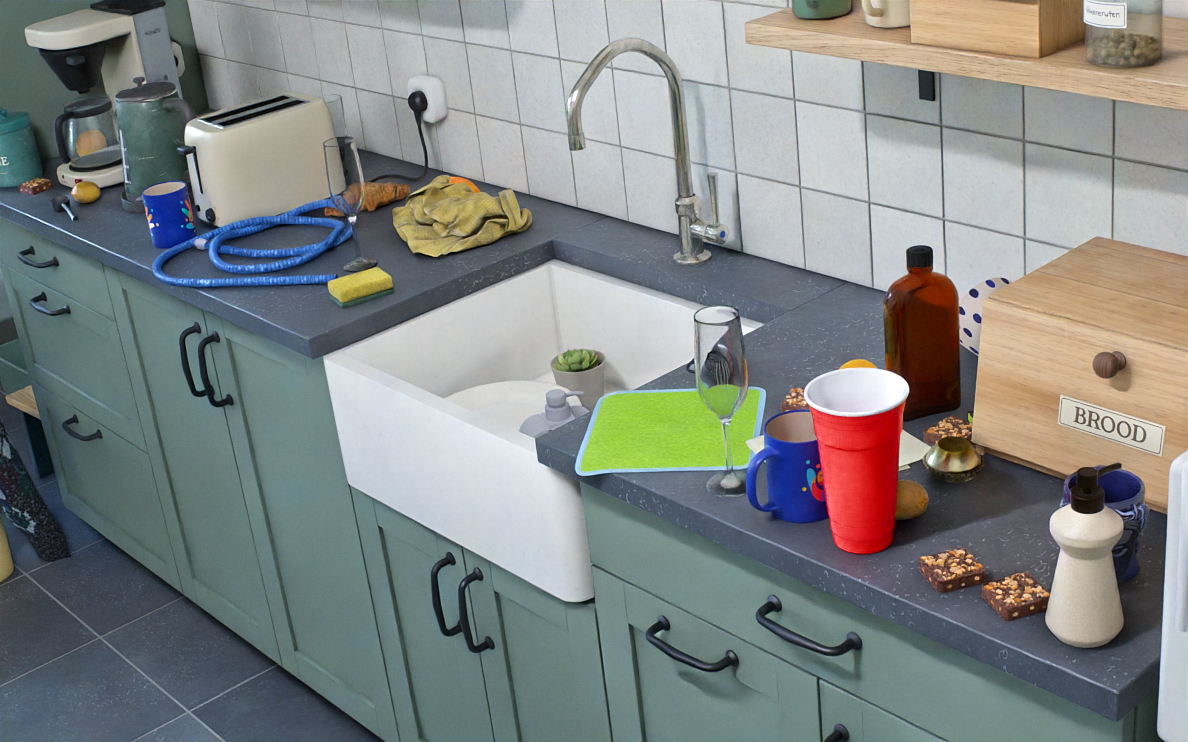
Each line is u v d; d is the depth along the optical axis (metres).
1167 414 1.699
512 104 2.917
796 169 2.436
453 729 2.671
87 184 3.235
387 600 2.671
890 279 2.368
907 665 1.751
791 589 1.858
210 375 2.904
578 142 2.365
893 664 1.768
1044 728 1.625
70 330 3.410
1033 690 1.618
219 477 3.058
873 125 2.290
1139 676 1.503
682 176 2.531
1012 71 1.786
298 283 2.687
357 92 3.301
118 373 3.278
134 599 3.624
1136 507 1.581
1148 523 1.736
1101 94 1.709
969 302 2.106
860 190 2.353
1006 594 1.622
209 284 2.721
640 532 2.048
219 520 3.134
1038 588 1.620
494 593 2.390
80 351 3.407
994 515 1.789
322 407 2.605
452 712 2.651
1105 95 1.706
